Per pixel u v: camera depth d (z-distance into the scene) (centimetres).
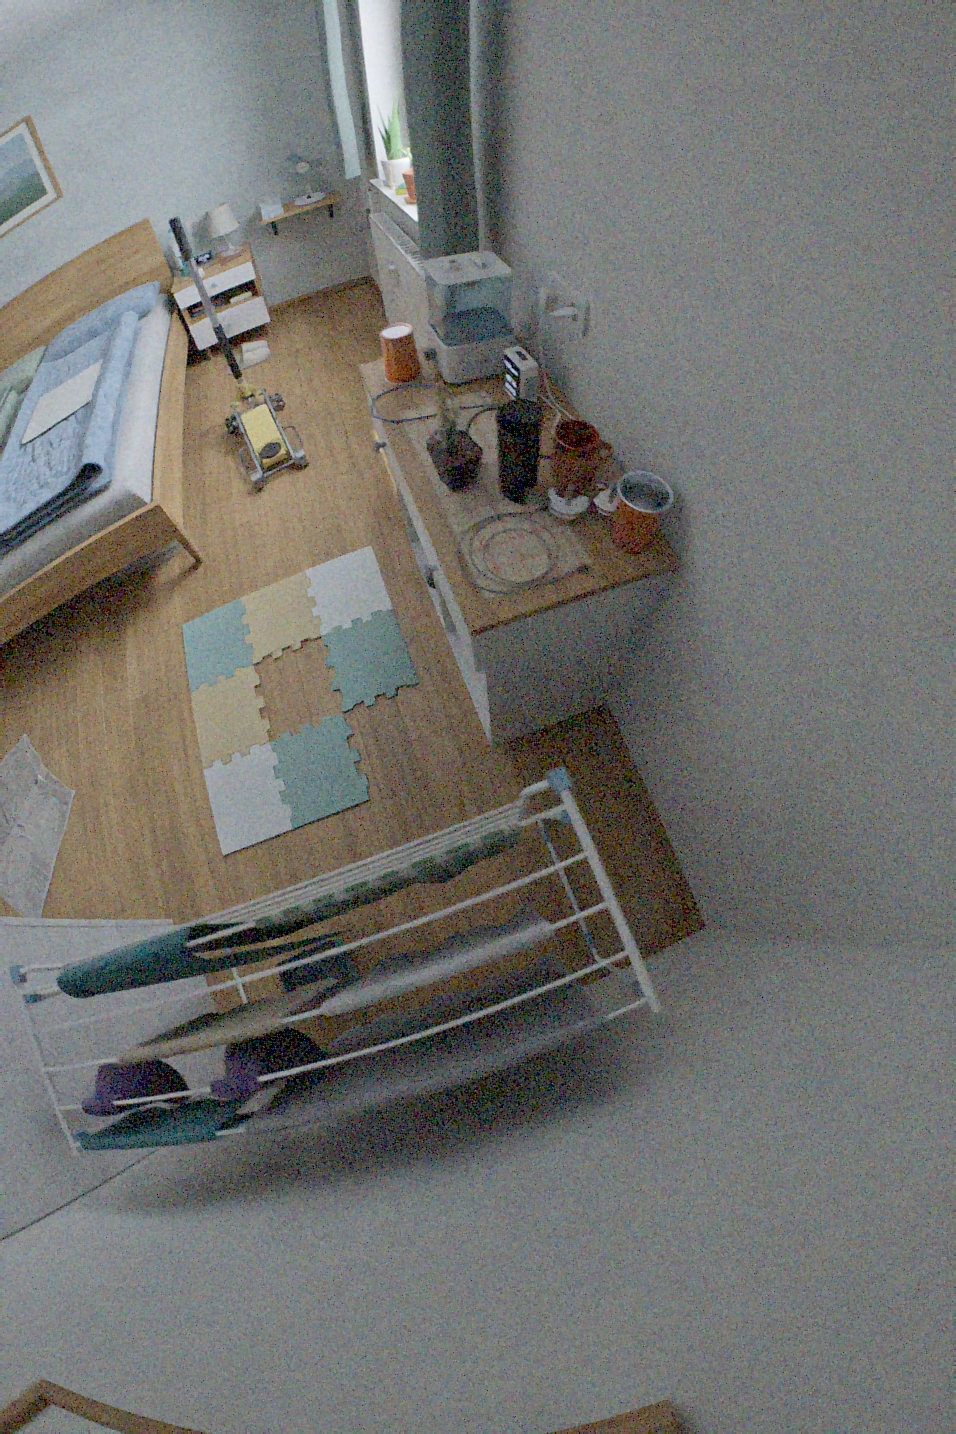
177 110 89.1
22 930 71.8
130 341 150.2
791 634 66.0
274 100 109.3
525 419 74.3
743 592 73.2
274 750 156.2
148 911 140.0
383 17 60.5
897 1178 21.9
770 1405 8.6
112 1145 45.8
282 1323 23.9
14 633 146.3
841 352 37.1
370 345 221.8
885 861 59.6
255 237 186.2
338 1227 42.6
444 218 78.3
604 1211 35.6
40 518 126.5
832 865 72.6
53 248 120.6
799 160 24.9
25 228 97.7
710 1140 40.8
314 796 152.2
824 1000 58.6
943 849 48.2
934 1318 8.6
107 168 98.5
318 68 99.4
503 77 46.6
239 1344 19.8
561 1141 53.2
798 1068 46.0
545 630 93.5
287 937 140.2
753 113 23.9
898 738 52.0
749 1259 22.1
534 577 84.1
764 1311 16.4
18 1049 56.2
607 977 132.4
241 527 184.0
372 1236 39.8
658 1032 78.1
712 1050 62.0
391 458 106.6
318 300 241.7
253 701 160.9
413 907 144.2
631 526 79.2
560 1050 89.0
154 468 145.8
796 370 44.0
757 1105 43.1
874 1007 48.8
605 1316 21.4
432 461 86.1
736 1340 14.9
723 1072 54.2
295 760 155.4
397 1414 13.3
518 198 71.7
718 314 49.6
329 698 162.6
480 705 154.3
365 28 64.0
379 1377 17.4
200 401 212.2
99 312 160.7
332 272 230.5
